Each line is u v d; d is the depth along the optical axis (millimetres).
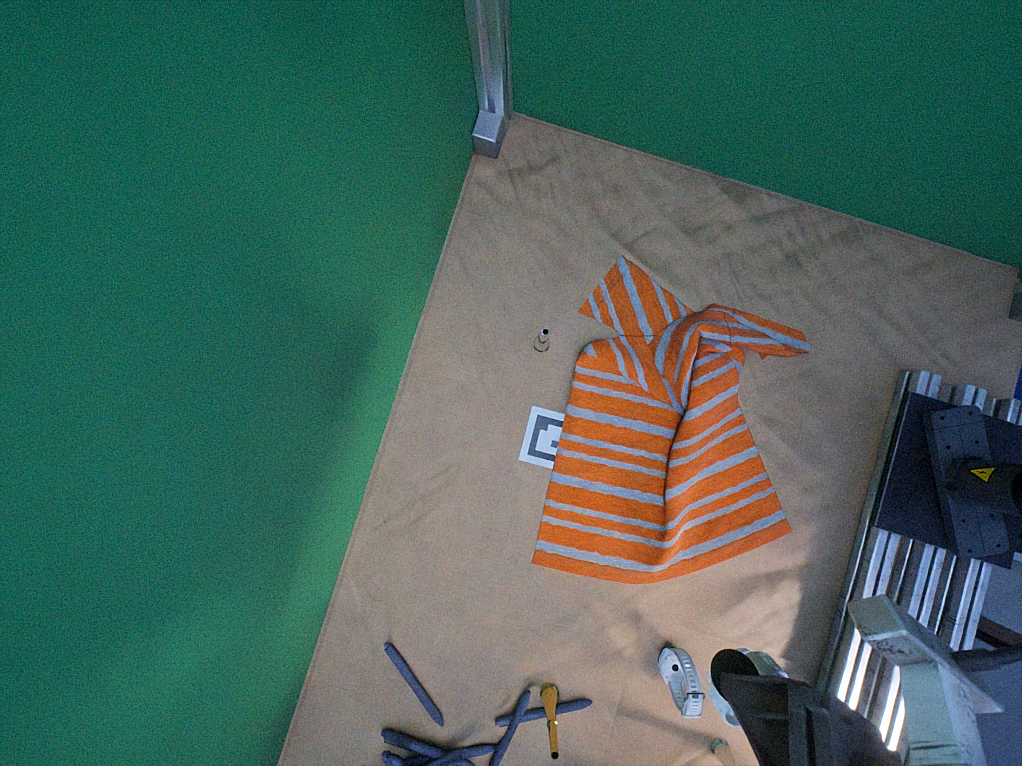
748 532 488
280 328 241
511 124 510
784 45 334
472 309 500
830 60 335
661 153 502
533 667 482
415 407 494
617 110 457
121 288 146
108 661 190
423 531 488
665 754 479
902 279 505
